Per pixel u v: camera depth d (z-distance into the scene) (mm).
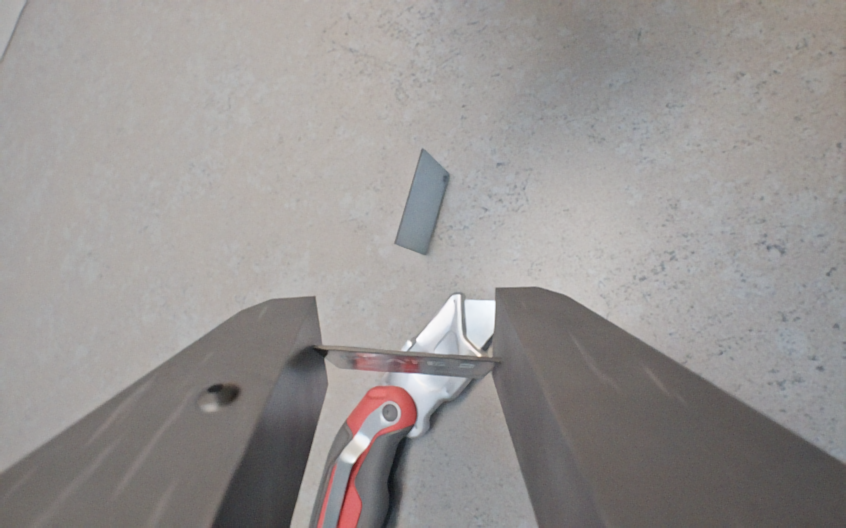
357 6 232
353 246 211
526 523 163
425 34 211
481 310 171
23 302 325
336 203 219
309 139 232
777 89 149
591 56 177
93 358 282
